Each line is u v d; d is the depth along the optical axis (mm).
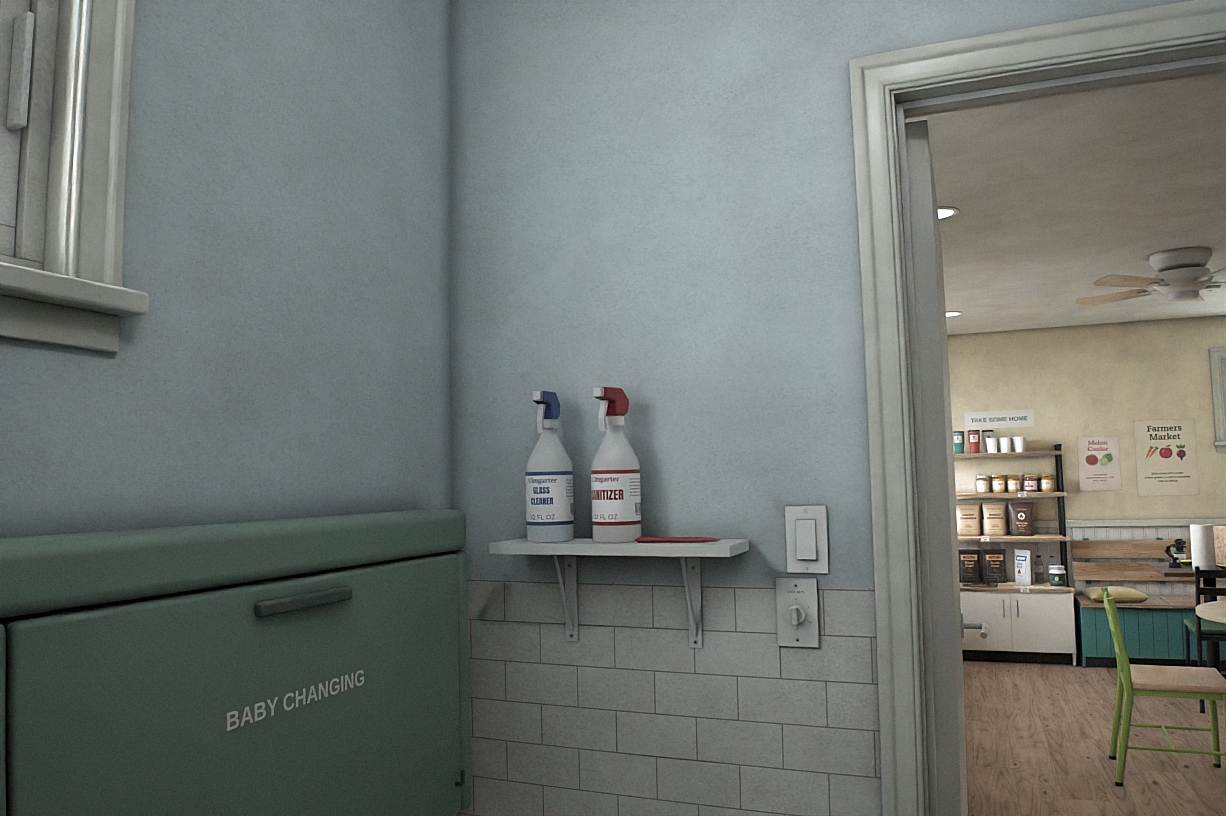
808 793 1433
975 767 4011
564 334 1661
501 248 1726
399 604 1388
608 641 1585
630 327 1610
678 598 1541
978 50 1398
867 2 1483
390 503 1545
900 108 1494
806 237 1498
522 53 1739
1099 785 3701
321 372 1395
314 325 1385
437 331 1714
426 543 1467
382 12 1590
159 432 1102
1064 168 3011
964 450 6675
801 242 1500
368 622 1313
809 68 1515
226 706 1051
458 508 1723
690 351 1563
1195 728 3885
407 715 1390
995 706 5039
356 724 1273
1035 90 1419
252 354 1258
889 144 1447
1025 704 5053
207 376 1179
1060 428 6428
